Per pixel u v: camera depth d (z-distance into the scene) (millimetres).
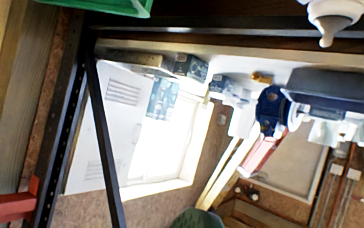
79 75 950
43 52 1058
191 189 2580
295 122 850
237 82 1012
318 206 3275
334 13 325
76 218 1417
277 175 3717
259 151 2341
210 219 100
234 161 2444
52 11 1047
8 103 997
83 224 1472
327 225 3168
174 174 2584
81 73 944
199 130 2561
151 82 1380
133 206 1832
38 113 1093
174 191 2290
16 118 1035
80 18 862
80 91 908
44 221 977
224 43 660
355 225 3038
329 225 3153
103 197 1553
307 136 3549
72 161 1085
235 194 3916
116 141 1272
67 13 1089
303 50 550
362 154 3074
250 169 2379
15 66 985
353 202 3073
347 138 1264
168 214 2306
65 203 1330
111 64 1148
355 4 316
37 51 1038
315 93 551
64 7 1072
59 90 888
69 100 969
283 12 582
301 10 560
